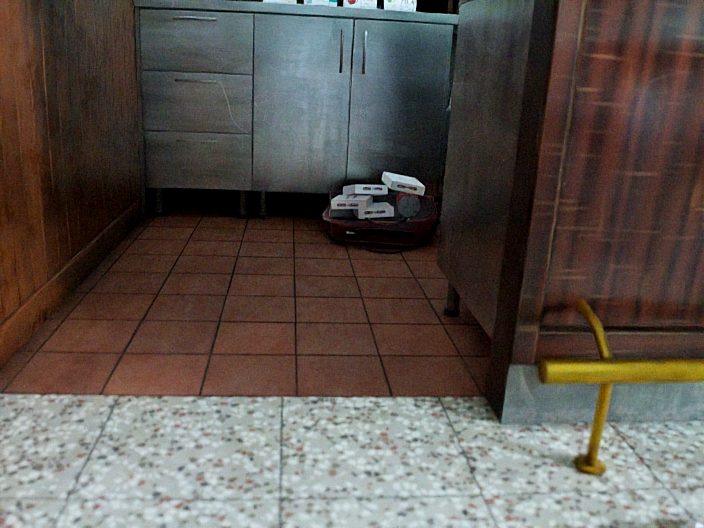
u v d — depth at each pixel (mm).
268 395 1311
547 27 1054
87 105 1923
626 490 1060
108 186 2184
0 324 1353
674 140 1108
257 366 1435
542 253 1138
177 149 2624
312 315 1747
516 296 1182
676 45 1056
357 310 1801
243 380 1367
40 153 1563
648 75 1068
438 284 2061
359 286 2001
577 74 1057
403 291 1977
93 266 2006
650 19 1039
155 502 970
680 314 1216
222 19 2488
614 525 970
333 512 973
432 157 2735
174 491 998
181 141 2574
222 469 1061
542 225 1122
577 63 1053
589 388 1242
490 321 1328
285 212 2948
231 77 2558
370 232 2658
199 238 2441
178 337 1561
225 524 933
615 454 1162
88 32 1903
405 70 2614
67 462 1051
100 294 1811
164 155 2627
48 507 940
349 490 1027
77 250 1870
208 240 2421
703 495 1050
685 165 1124
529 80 1133
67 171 1765
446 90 2674
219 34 2504
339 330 1657
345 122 2656
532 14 1121
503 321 1247
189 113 2585
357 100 2633
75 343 1493
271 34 2522
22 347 1455
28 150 1488
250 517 951
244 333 1606
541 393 1235
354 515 969
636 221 1148
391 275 2125
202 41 2506
